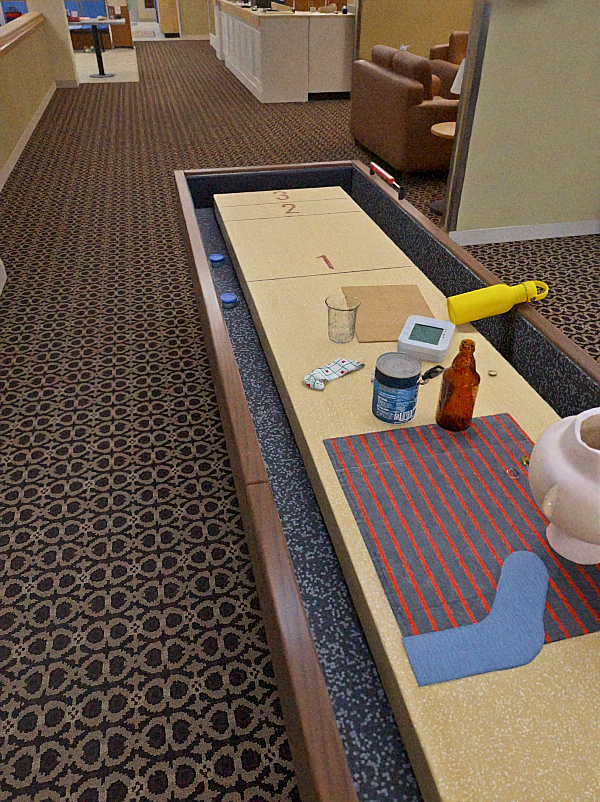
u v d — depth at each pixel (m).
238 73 9.186
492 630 0.800
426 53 7.686
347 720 0.798
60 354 2.751
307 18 7.265
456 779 0.659
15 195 4.610
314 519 1.086
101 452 2.204
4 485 2.063
